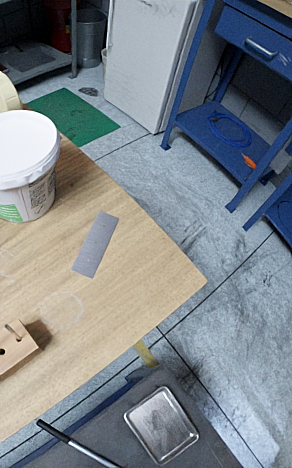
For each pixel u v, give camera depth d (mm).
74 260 424
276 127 1244
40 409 366
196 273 419
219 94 1372
